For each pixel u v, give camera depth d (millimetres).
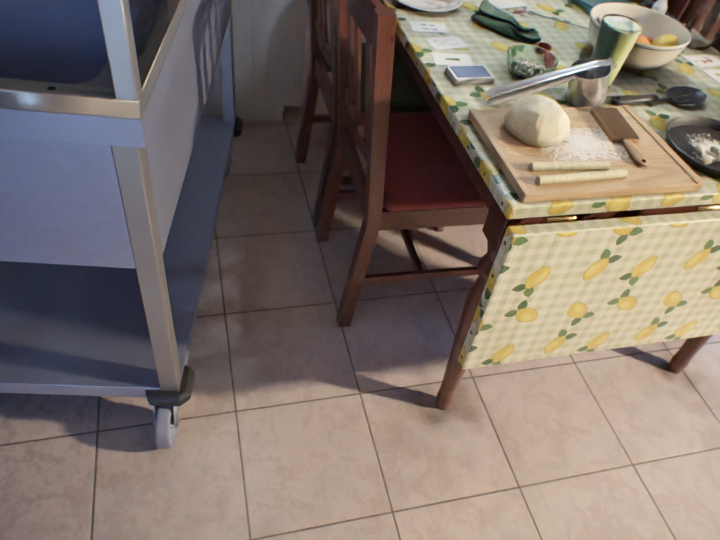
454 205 1557
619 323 1378
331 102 1897
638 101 1392
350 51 1517
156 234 1084
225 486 1443
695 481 1604
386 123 1344
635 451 1645
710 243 1240
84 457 1451
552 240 1111
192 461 1476
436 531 1429
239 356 1705
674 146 1257
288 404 1617
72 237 1054
